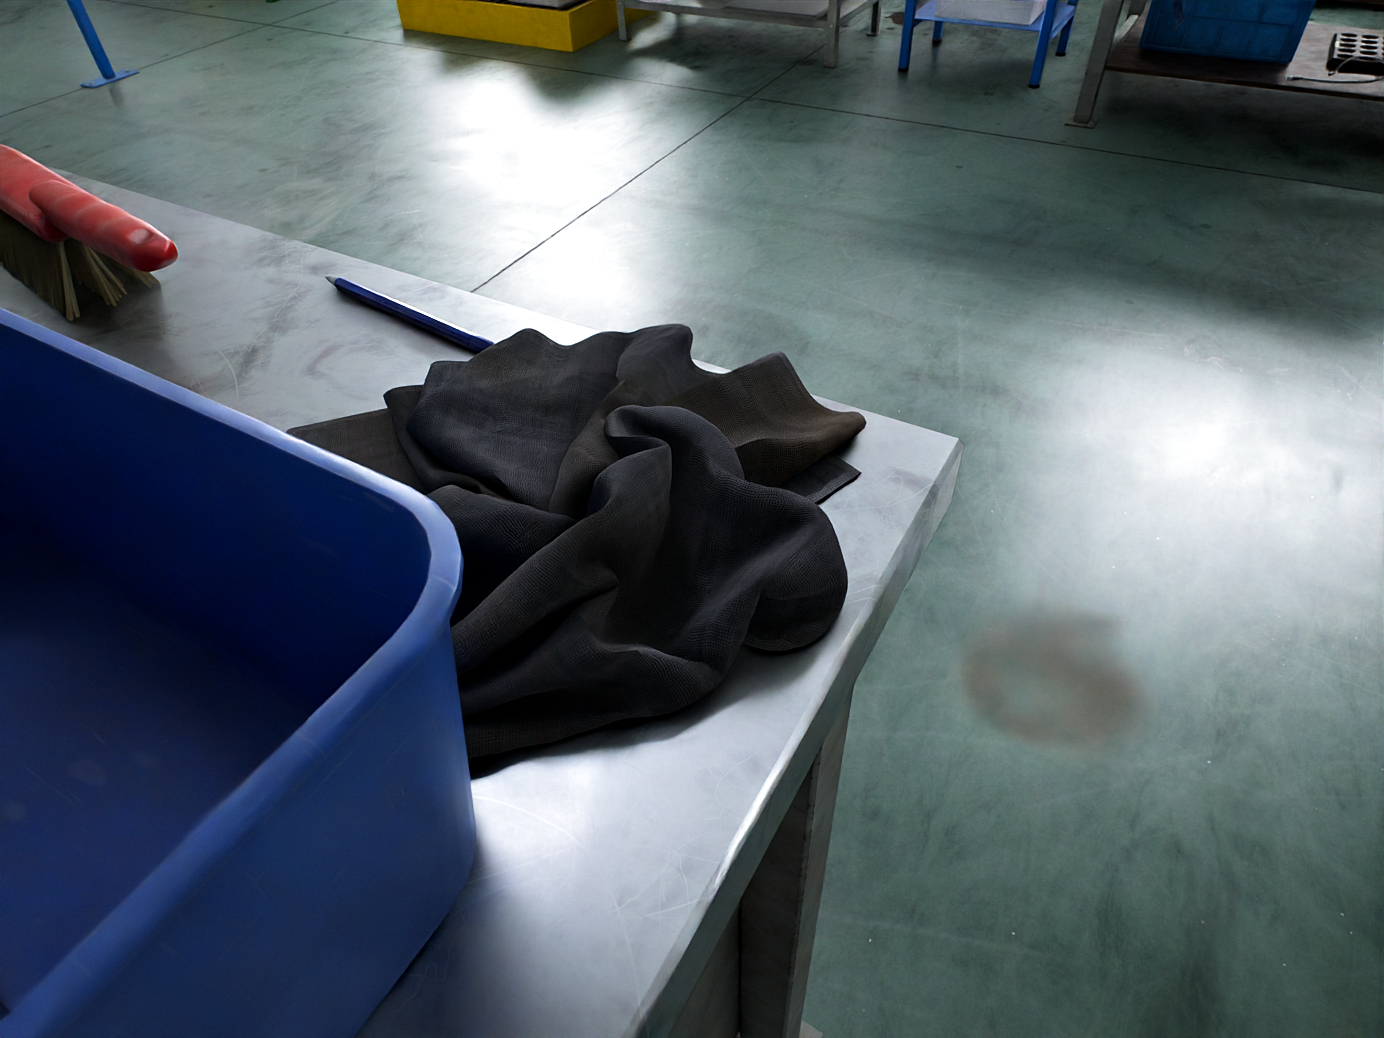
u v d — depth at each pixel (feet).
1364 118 8.921
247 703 0.961
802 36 11.942
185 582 0.961
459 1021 0.727
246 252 1.790
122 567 1.055
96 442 0.876
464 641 0.900
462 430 1.227
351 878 0.600
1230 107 9.318
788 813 1.723
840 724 1.615
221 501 0.788
